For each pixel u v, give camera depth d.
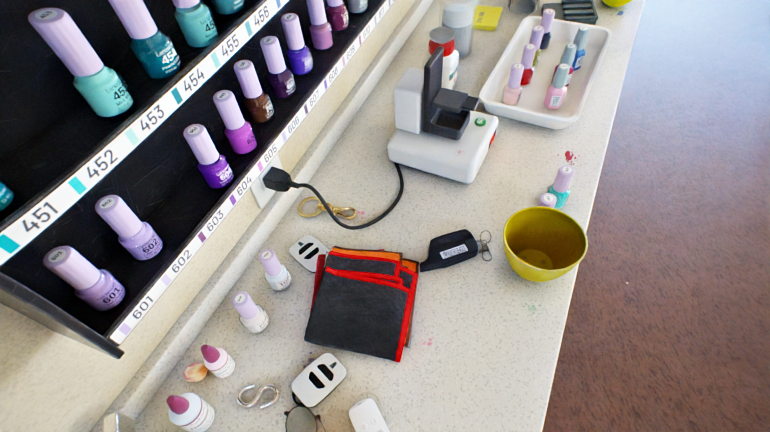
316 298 0.578
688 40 2.381
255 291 0.634
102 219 0.428
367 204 0.716
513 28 0.977
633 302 1.553
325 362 0.559
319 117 0.755
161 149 0.466
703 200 1.786
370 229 0.686
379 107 0.855
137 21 0.352
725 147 1.939
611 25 0.957
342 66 0.620
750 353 1.440
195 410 0.497
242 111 0.563
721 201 1.778
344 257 0.626
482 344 0.569
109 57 0.390
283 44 0.601
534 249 0.641
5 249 0.294
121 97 0.356
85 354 0.466
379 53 0.895
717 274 1.598
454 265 0.639
